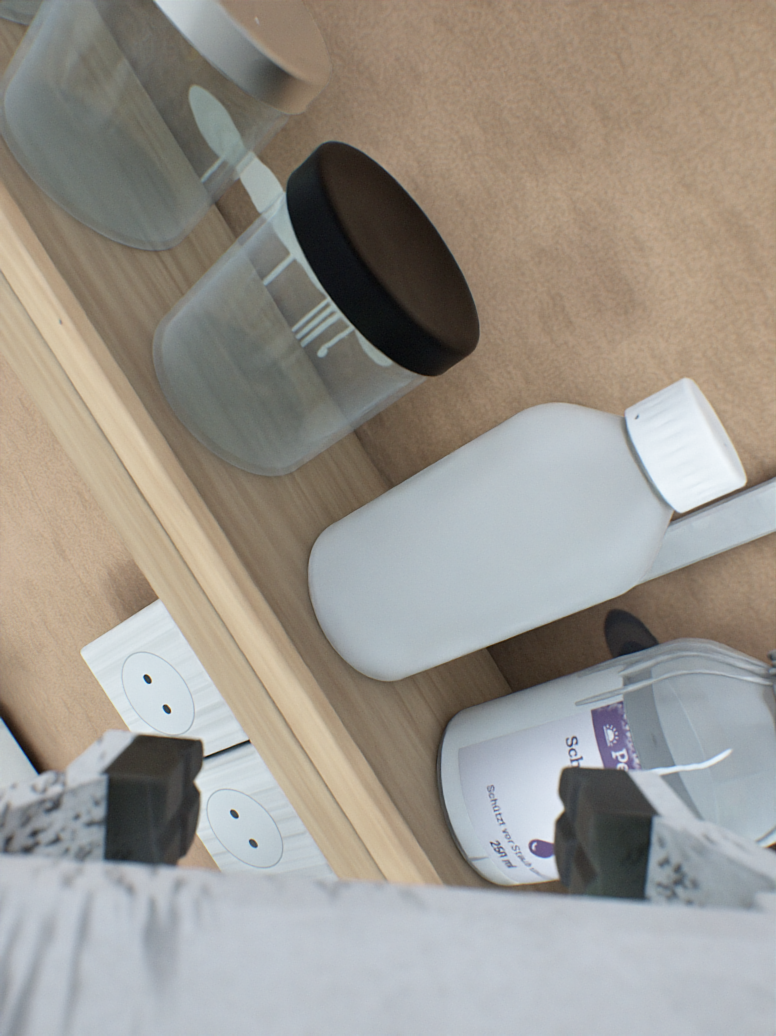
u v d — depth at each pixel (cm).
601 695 19.4
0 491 41.5
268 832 34.1
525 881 21.2
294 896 5.4
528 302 24.1
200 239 25.4
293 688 17.9
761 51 19.1
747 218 20.5
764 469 22.5
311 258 16.4
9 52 21.8
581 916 5.4
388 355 17.4
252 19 17.4
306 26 20.6
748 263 20.8
